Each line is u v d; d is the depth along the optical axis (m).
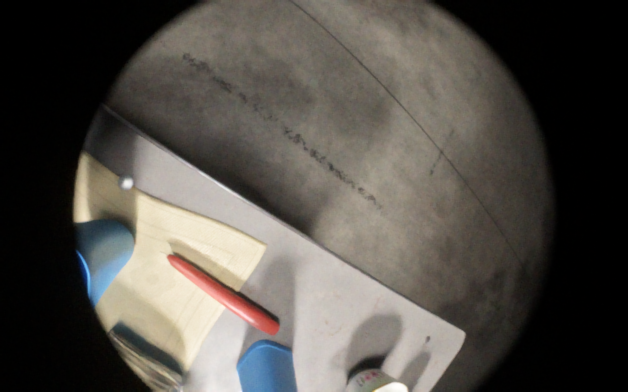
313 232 1.057
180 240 0.206
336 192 1.067
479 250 1.558
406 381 0.364
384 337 0.322
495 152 1.473
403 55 1.087
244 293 0.237
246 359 0.236
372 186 1.133
